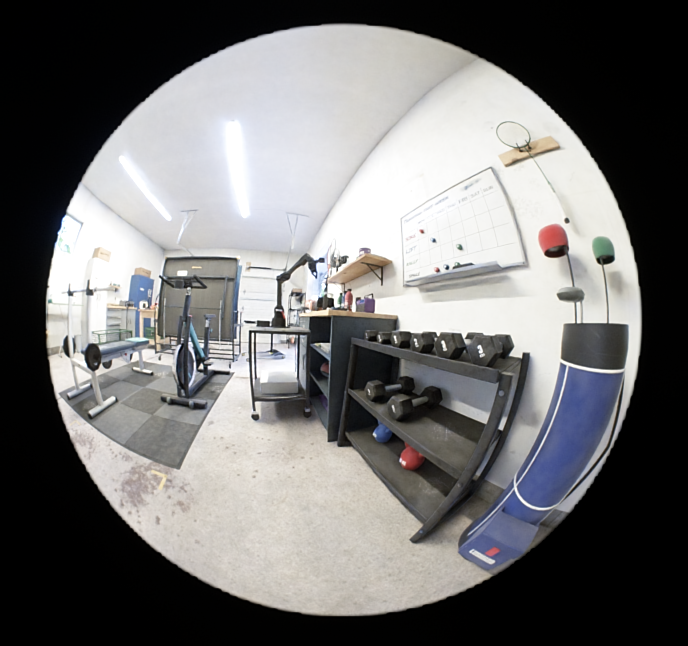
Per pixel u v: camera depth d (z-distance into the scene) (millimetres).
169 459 379
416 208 931
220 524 193
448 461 326
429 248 869
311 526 329
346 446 950
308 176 2012
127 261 1775
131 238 1682
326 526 338
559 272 246
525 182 263
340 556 180
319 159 1660
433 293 873
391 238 1238
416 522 318
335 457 833
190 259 1980
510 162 272
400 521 344
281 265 5294
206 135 732
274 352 3317
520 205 336
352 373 965
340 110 848
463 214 622
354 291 1836
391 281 1242
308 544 230
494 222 474
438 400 667
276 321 1355
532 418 294
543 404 269
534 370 342
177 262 1875
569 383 117
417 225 945
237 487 448
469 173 522
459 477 255
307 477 641
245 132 950
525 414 330
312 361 1543
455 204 653
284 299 5367
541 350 326
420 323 961
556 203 166
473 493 347
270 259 5145
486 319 575
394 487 481
